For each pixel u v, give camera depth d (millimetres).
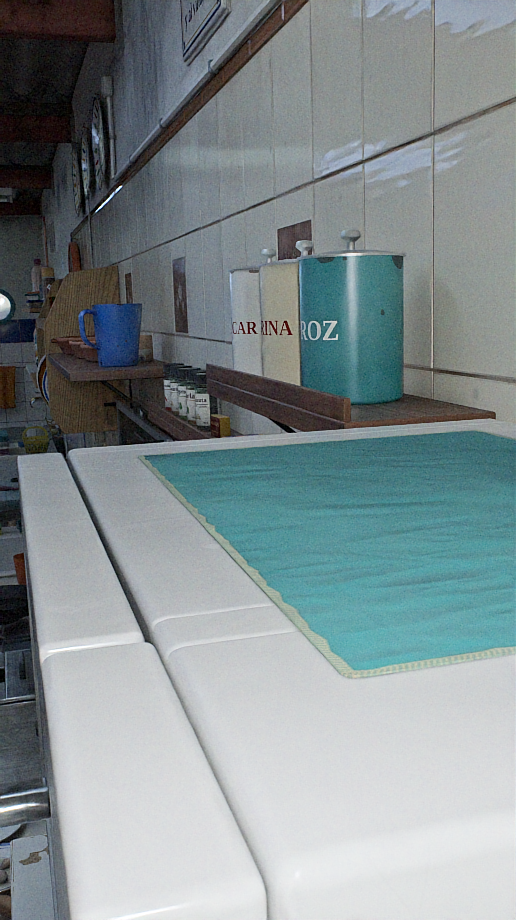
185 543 329
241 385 932
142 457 515
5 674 1660
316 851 143
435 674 208
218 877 140
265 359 903
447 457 484
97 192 3142
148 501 402
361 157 907
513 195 649
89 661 227
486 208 686
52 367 2760
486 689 199
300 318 793
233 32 1322
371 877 142
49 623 256
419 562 294
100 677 217
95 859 145
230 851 146
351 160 933
